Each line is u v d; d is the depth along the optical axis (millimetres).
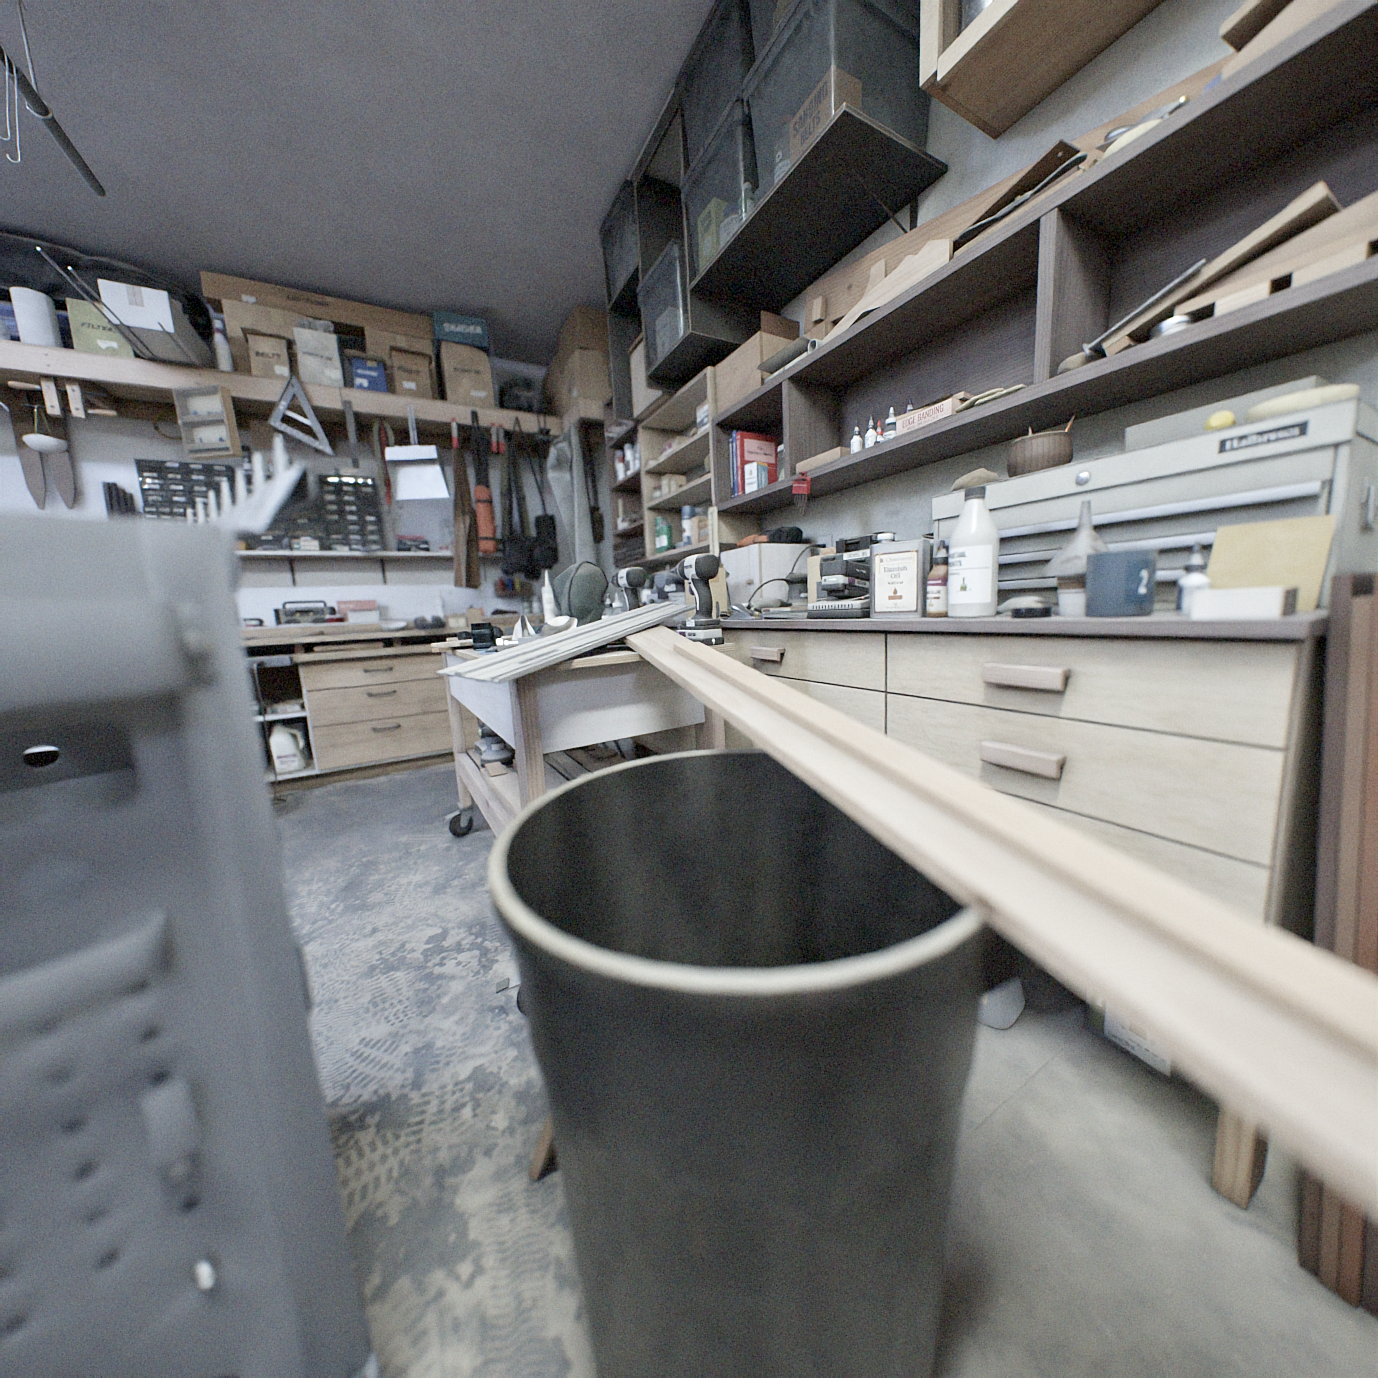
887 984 341
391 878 1848
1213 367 952
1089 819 801
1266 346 876
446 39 1637
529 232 2481
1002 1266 701
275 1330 488
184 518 2832
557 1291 699
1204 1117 883
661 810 851
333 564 3310
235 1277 462
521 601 3626
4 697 314
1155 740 717
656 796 846
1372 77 767
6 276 2266
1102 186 949
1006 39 1059
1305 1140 239
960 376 1433
